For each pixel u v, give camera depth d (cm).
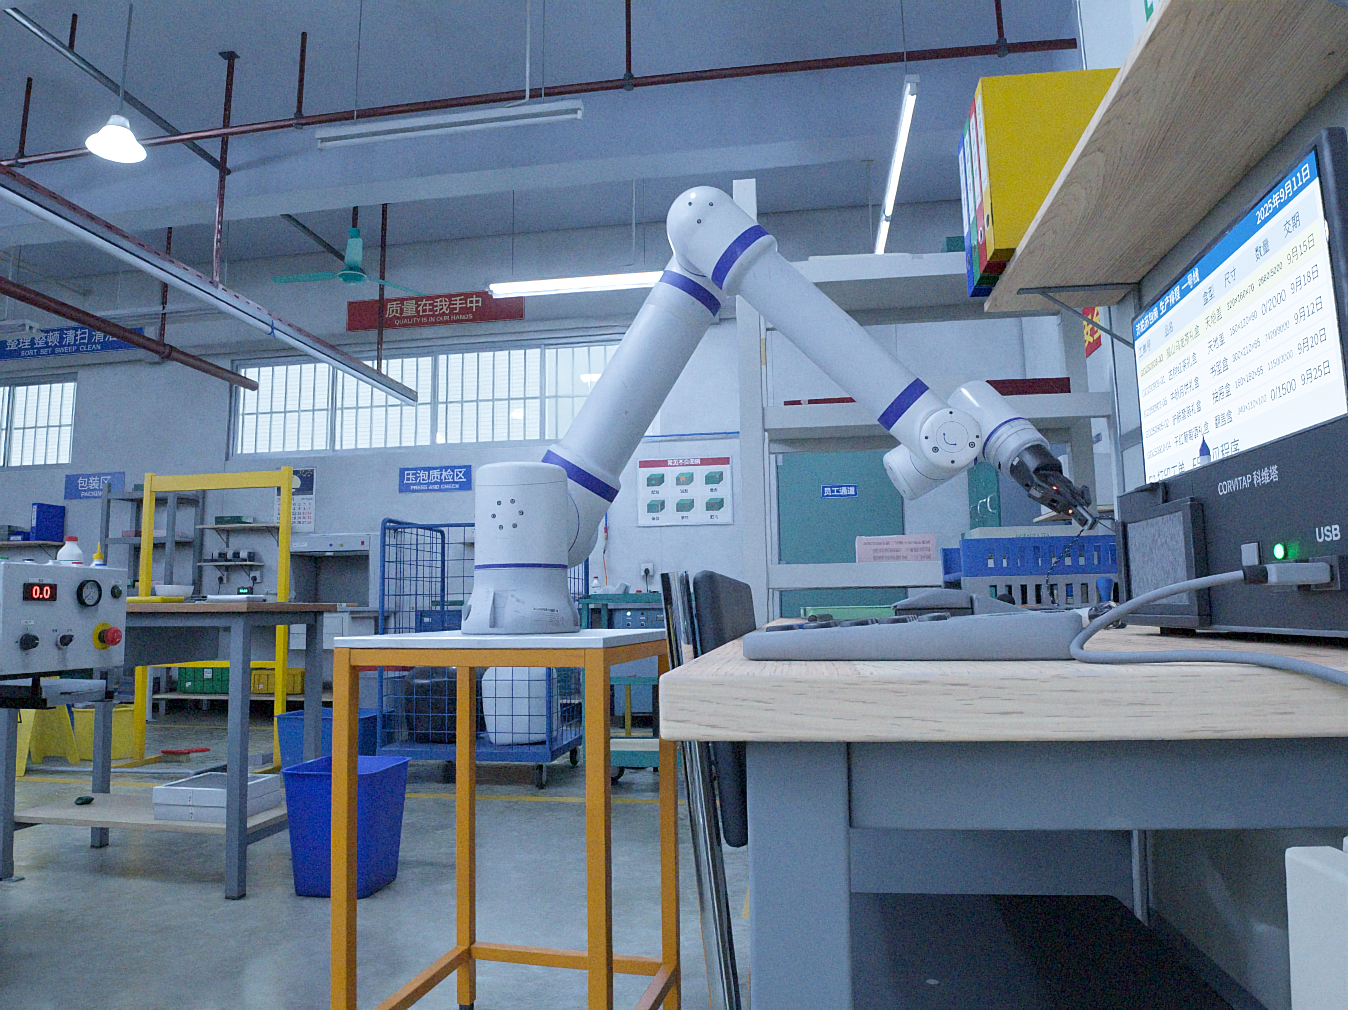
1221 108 99.5
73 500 726.7
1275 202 75.8
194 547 698.4
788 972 33.8
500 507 144.6
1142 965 73.9
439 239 700.3
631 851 278.3
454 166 513.5
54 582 169.6
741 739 32.2
